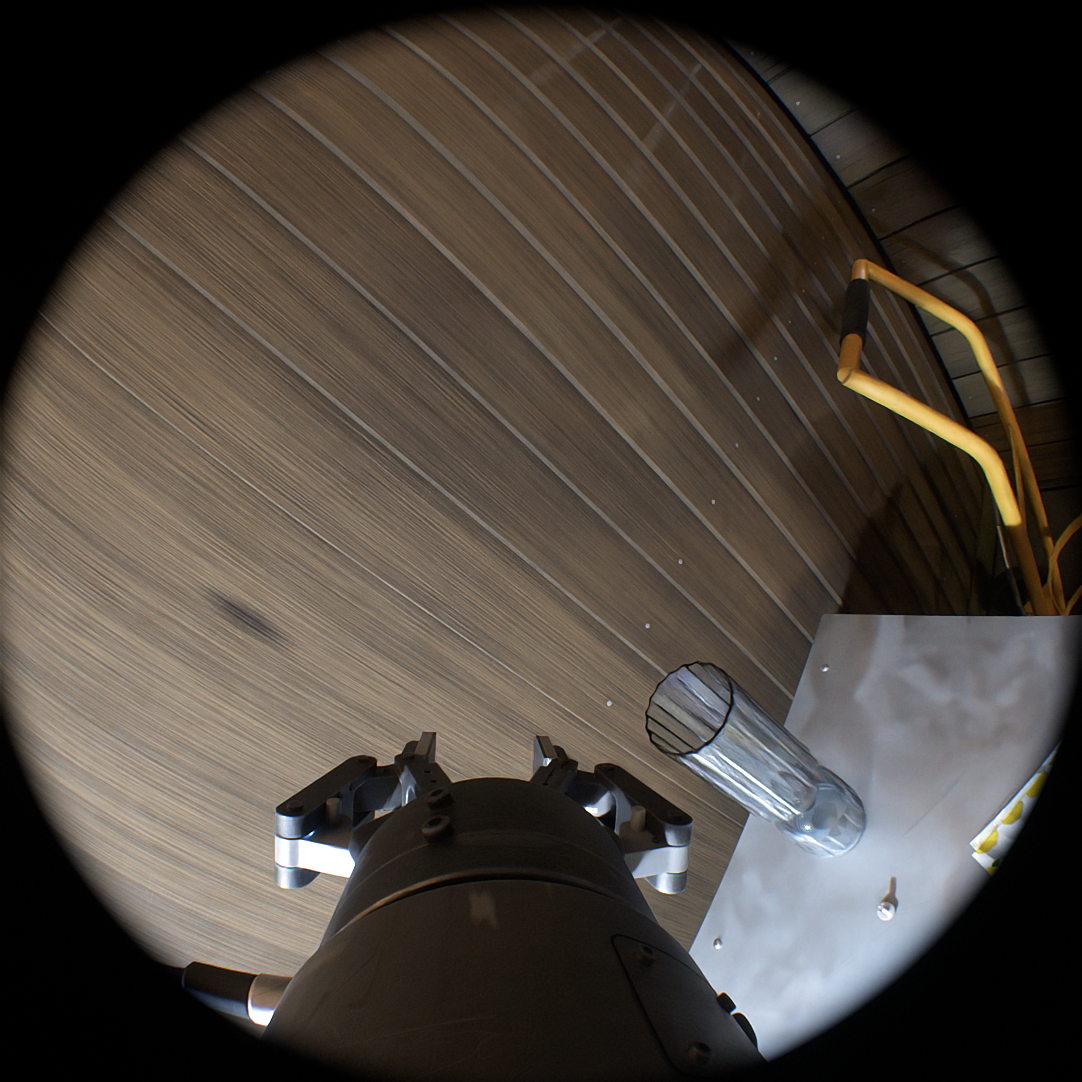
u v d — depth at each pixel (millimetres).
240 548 362
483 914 63
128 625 320
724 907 453
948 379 1840
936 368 1142
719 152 730
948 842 343
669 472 590
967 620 445
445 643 443
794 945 382
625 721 533
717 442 638
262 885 347
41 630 287
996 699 380
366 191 430
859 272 651
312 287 400
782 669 682
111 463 319
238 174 364
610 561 541
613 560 544
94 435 314
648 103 643
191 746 331
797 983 356
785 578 702
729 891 460
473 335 474
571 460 519
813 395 788
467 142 482
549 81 550
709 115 723
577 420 533
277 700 369
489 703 458
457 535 455
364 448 418
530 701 483
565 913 65
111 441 320
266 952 344
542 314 515
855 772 444
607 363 559
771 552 690
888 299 1019
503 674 470
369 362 420
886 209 942
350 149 415
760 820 487
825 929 372
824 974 346
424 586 430
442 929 60
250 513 369
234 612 353
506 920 62
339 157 418
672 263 635
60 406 301
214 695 345
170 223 338
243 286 367
